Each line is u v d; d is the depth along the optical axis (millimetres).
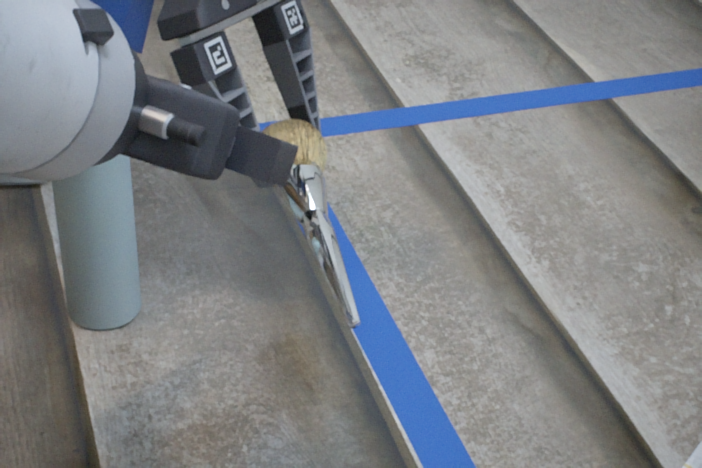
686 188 926
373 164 939
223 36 720
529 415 721
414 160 945
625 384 746
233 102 737
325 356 757
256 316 786
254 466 681
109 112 469
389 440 701
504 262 842
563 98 1032
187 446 691
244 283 814
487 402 729
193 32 699
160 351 756
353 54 1085
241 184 910
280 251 844
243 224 869
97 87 458
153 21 1125
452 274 829
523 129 989
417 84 1044
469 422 715
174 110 515
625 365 760
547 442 703
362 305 799
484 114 1006
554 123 998
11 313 781
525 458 693
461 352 765
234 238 855
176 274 819
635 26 1150
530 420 718
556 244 862
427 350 765
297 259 837
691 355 770
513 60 1086
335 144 961
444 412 720
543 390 739
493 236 867
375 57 1082
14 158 443
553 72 1070
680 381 750
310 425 708
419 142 967
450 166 940
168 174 918
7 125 417
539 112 1012
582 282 827
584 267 841
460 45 1106
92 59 452
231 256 838
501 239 864
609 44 1118
